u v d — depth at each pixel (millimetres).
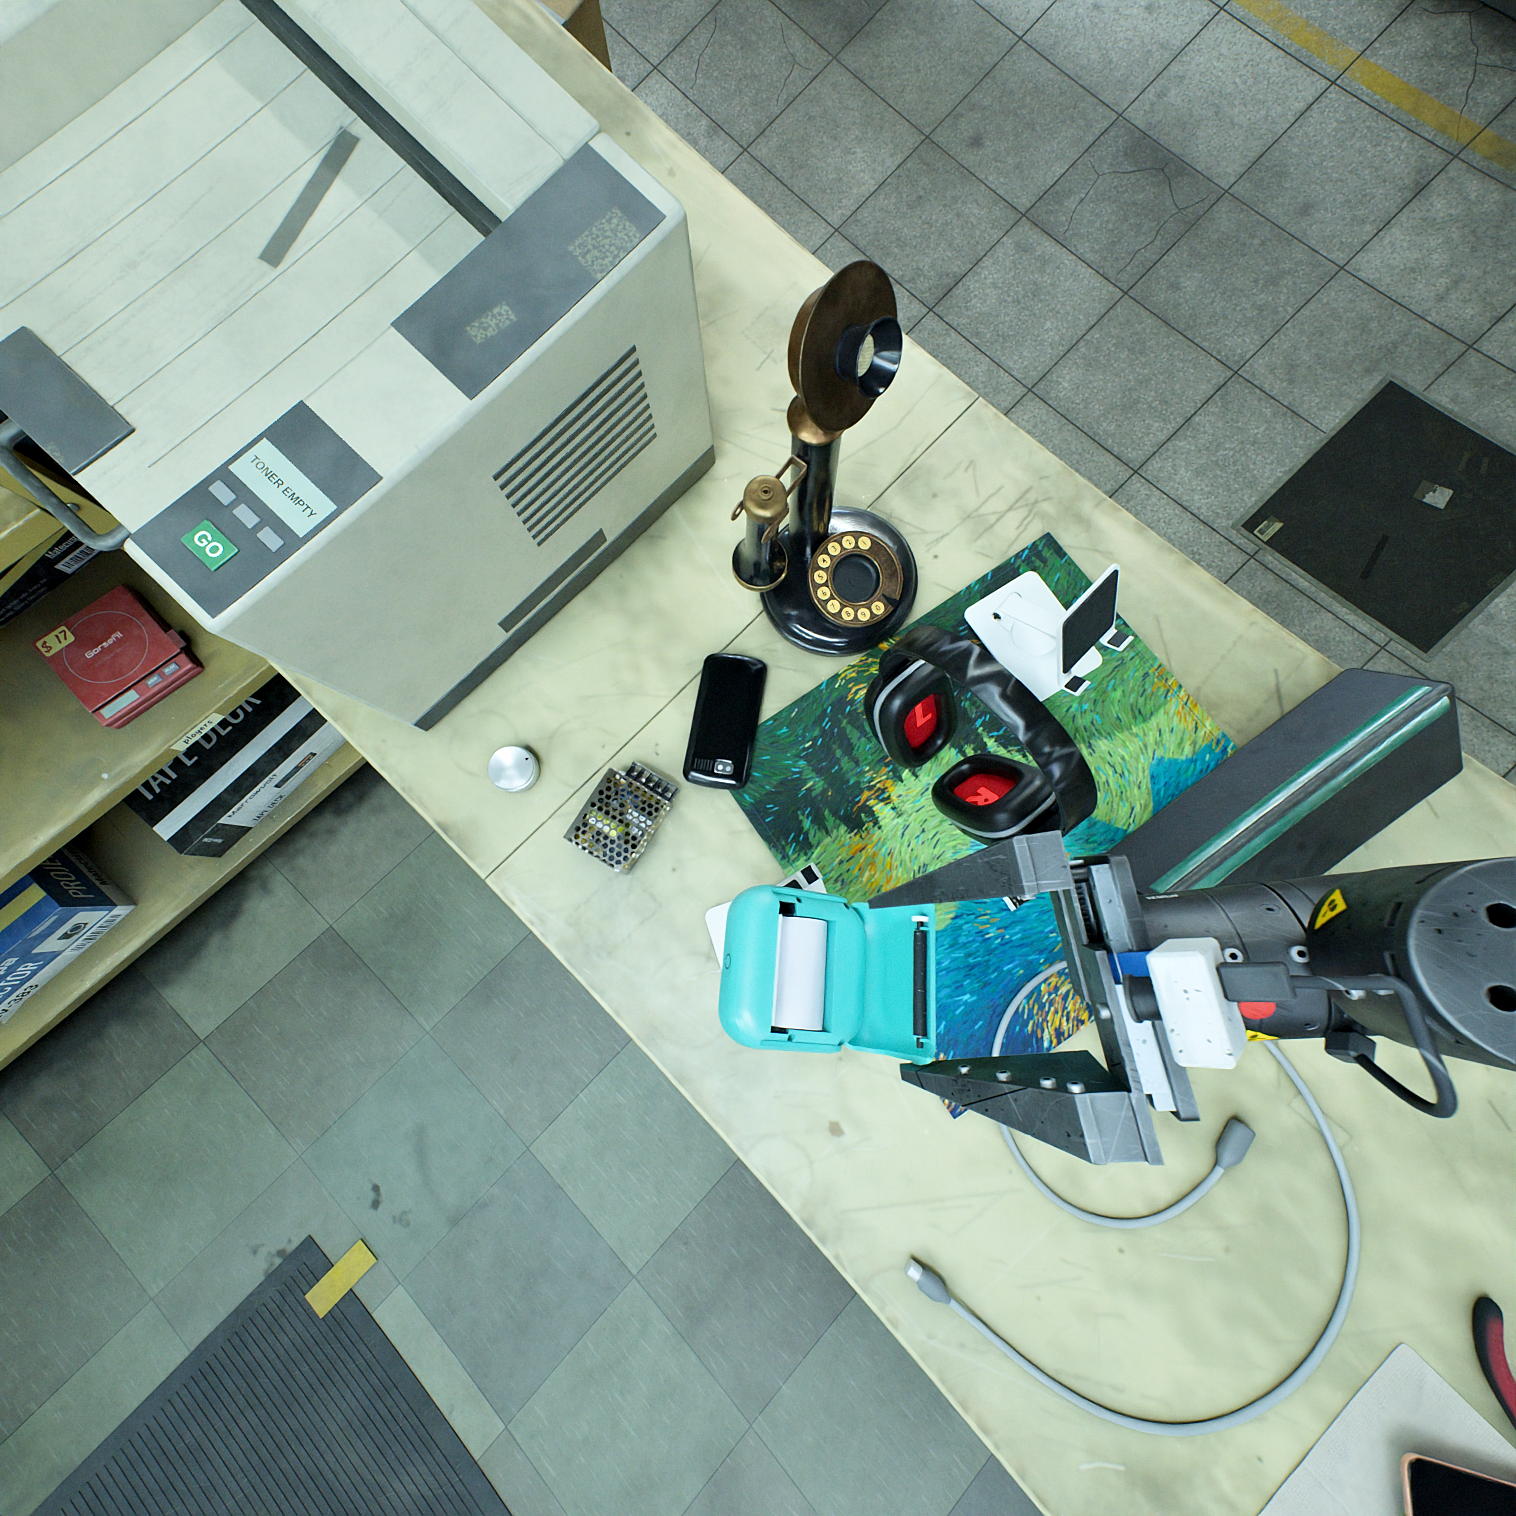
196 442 480
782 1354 1381
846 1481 1348
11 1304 1459
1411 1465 516
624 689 655
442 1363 1405
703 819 631
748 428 694
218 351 490
